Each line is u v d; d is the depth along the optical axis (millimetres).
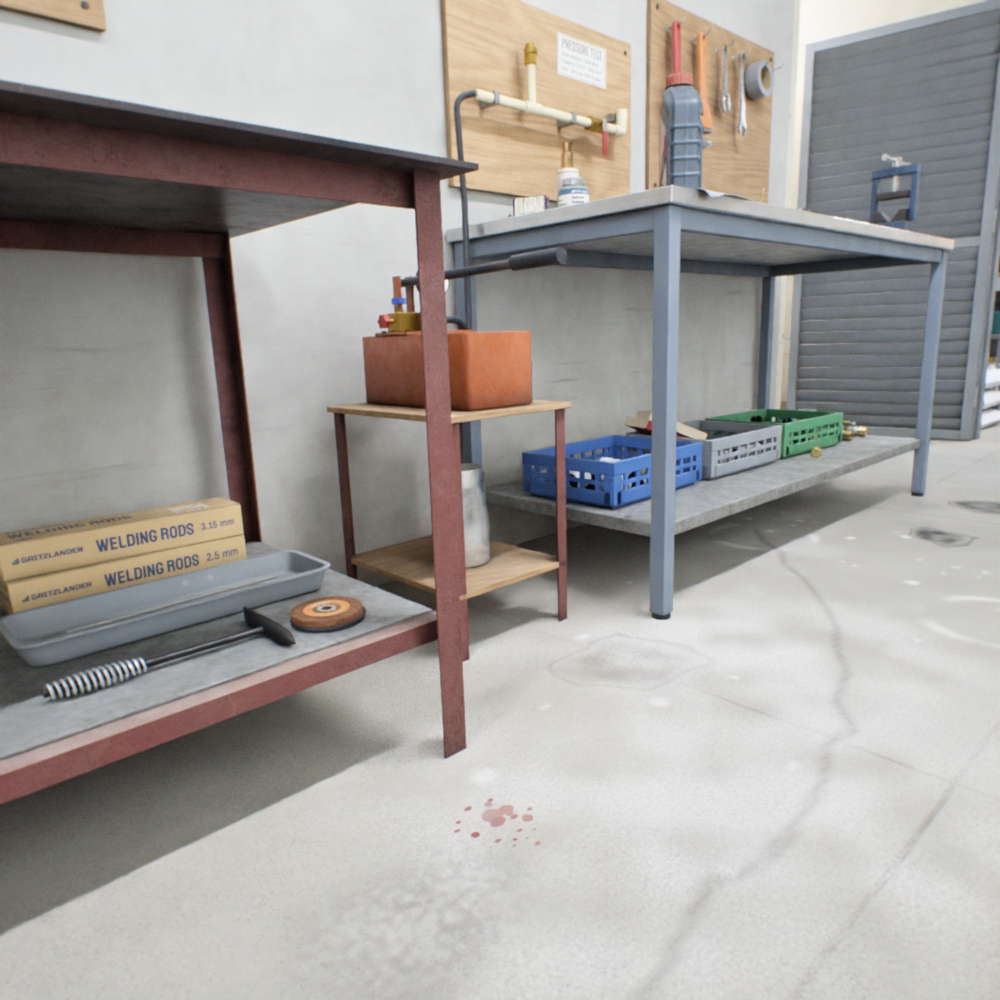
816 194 3886
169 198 1019
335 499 1706
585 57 2030
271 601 1122
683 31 2313
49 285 1262
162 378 1409
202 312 1443
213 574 1184
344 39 1566
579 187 1644
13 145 633
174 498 1455
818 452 2243
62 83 1235
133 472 1396
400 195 902
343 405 1553
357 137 1618
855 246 1941
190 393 1448
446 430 980
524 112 1847
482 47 1788
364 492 1757
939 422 3765
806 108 3825
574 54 2000
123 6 1280
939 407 3746
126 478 1389
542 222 1577
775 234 1650
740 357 2854
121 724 789
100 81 1272
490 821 923
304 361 1605
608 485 1653
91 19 1235
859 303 3881
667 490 1485
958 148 3496
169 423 1429
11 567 1097
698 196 1399
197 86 1380
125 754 780
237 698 859
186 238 1326
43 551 1121
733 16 2515
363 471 1747
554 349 2137
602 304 2255
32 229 1166
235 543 1322
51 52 1219
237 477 1471
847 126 3742
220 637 1005
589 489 1694
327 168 832
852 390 3988
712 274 2643
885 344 3831
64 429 1307
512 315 2006
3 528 1265
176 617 1022
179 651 924
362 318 1689
